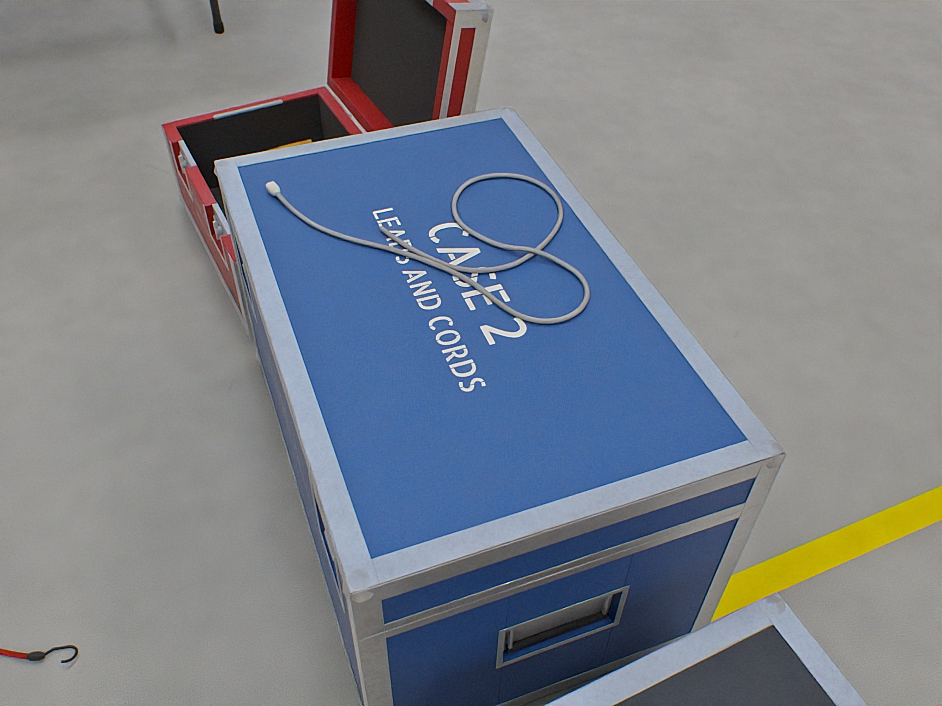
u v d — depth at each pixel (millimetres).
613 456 923
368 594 813
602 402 977
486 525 859
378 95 1803
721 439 942
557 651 1080
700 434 946
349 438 935
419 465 911
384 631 878
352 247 1162
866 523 1380
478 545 843
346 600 894
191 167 1690
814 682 878
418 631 908
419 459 917
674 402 978
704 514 963
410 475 902
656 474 906
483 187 1263
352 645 1001
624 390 990
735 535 1029
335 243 1167
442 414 960
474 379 997
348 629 997
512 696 1129
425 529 856
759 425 955
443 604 885
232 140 1872
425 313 1074
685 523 958
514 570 892
